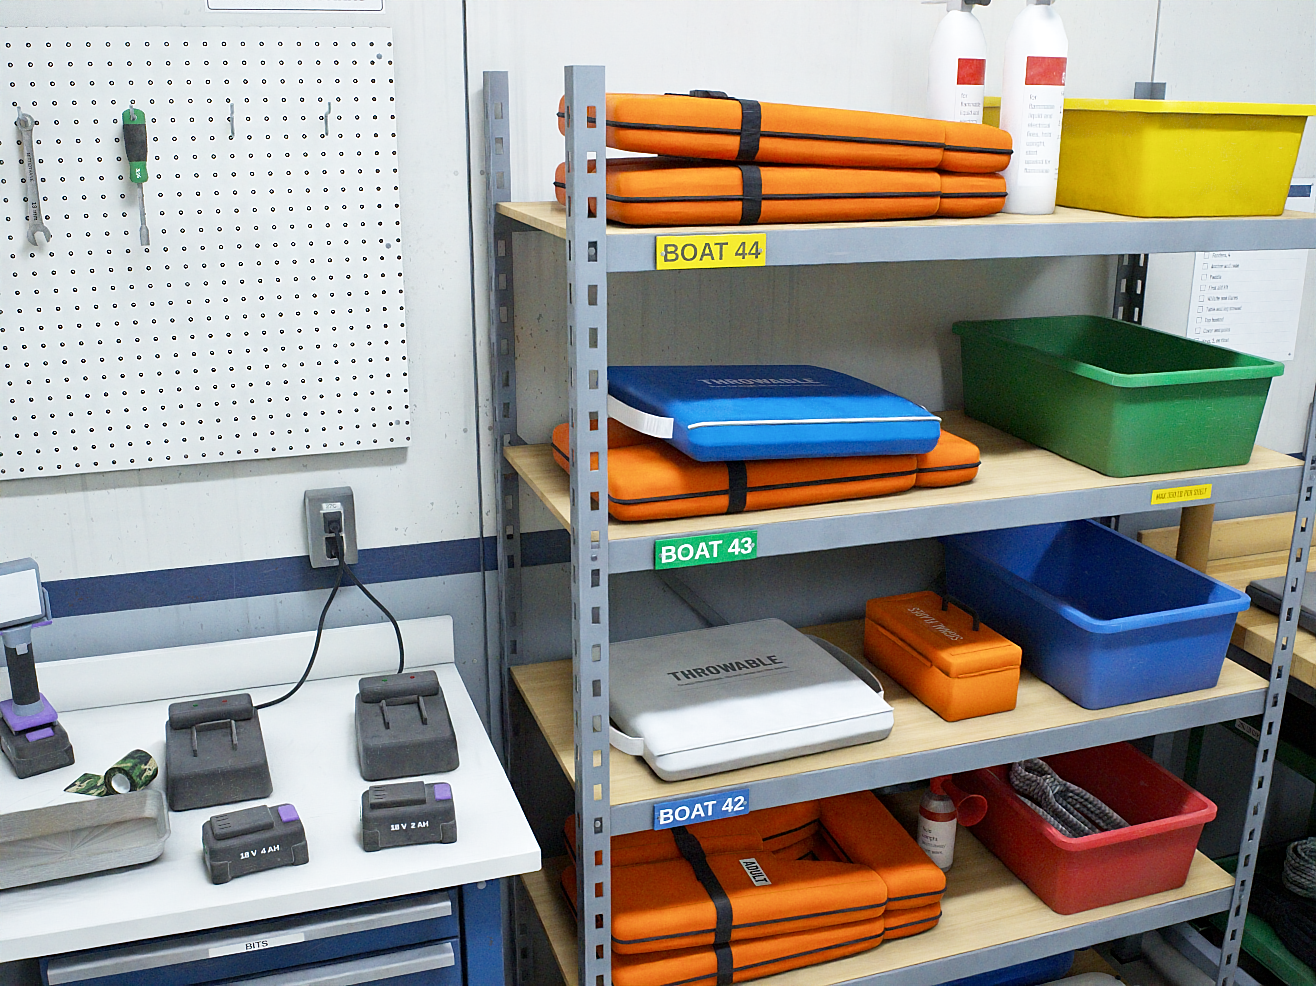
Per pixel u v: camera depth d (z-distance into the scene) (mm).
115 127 1761
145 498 1941
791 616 2374
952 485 1877
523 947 2358
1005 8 2171
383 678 1903
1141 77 2295
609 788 1735
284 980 1565
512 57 1934
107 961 1477
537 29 1934
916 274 2259
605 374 1568
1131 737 2030
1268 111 1787
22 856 1562
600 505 1614
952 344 2323
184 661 1993
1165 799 2275
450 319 2016
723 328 2170
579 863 1778
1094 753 2460
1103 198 1868
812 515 1741
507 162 1949
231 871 1536
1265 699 2106
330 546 1976
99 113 1750
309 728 1917
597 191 1501
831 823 2200
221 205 1836
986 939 2084
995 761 1950
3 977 2079
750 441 1670
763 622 2219
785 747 1856
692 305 2140
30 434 1838
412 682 1892
